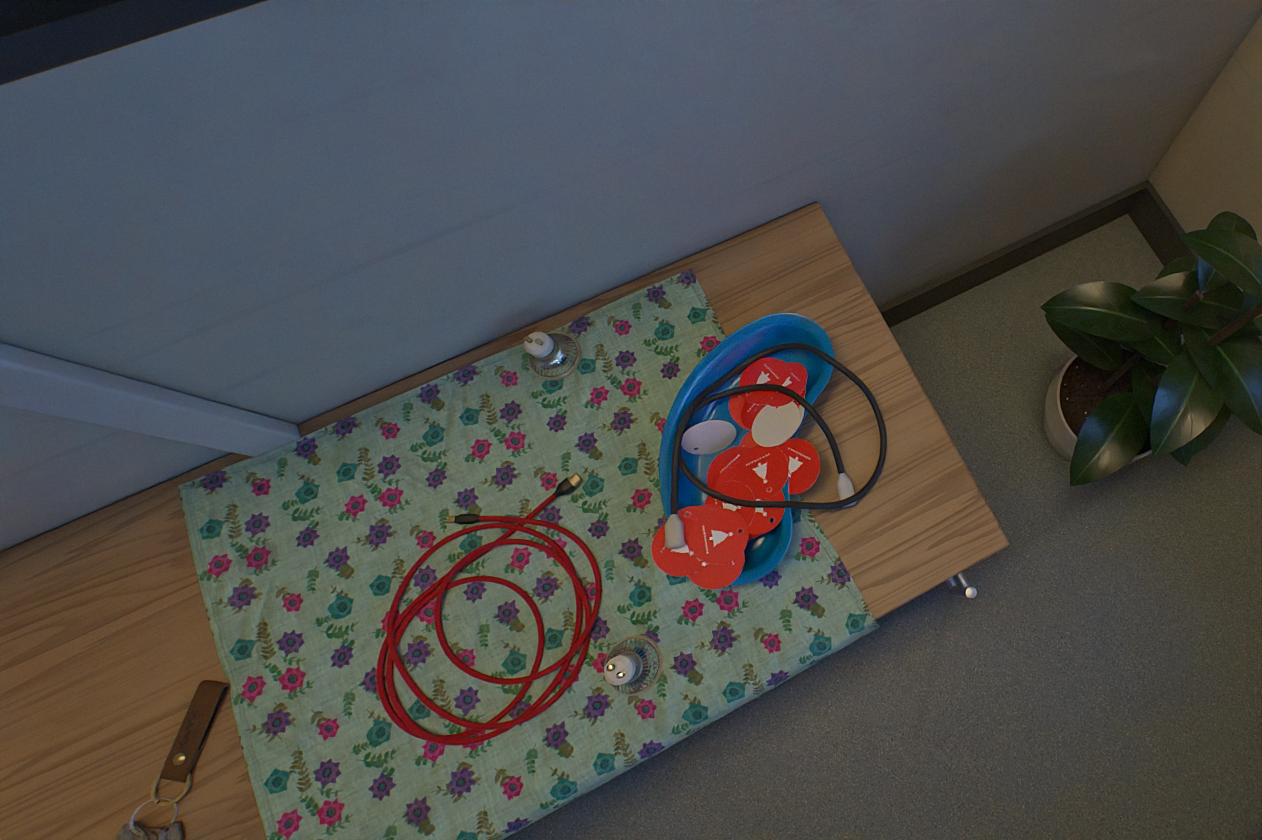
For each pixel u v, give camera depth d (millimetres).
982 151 898
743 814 1073
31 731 612
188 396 586
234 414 626
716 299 763
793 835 1068
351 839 601
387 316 625
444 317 665
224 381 598
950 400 1280
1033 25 710
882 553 695
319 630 647
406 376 720
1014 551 1209
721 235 773
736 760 1093
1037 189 1101
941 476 720
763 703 1119
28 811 595
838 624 672
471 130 495
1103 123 1003
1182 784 1118
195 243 469
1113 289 852
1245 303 726
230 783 609
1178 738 1137
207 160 424
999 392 1290
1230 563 1223
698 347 745
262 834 600
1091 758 1122
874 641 1154
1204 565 1220
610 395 725
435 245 577
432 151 495
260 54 386
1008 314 1336
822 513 703
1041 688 1148
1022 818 1092
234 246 486
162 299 496
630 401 724
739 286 768
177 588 651
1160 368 952
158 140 400
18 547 654
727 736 1102
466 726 623
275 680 633
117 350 516
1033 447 1264
